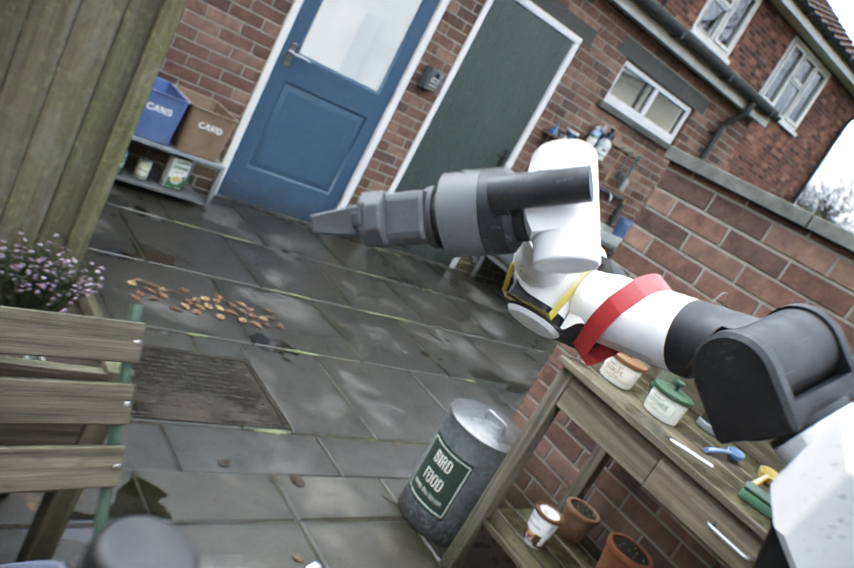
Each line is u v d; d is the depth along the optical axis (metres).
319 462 2.601
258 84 4.623
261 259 4.177
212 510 2.104
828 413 0.726
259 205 5.076
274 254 4.366
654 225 2.626
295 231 5.006
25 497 1.806
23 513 1.764
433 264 6.145
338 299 4.218
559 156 0.721
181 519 2.009
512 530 2.268
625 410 1.951
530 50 5.639
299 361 3.245
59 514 1.471
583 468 2.507
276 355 3.186
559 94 6.024
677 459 1.824
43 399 1.024
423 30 5.066
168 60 4.285
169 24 2.387
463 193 0.734
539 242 0.718
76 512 1.848
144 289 3.124
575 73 5.997
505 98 5.745
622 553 2.190
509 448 2.450
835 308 2.153
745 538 1.694
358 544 2.297
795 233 2.277
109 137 2.474
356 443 2.850
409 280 5.328
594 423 2.035
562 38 5.745
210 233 4.143
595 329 0.914
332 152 5.175
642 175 7.116
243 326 3.283
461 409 2.544
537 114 5.984
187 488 2.134
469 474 2.435
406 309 4.687
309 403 2.949
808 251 2.237
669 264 2.557
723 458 2.005
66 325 1.040
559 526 2.403
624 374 2.107
